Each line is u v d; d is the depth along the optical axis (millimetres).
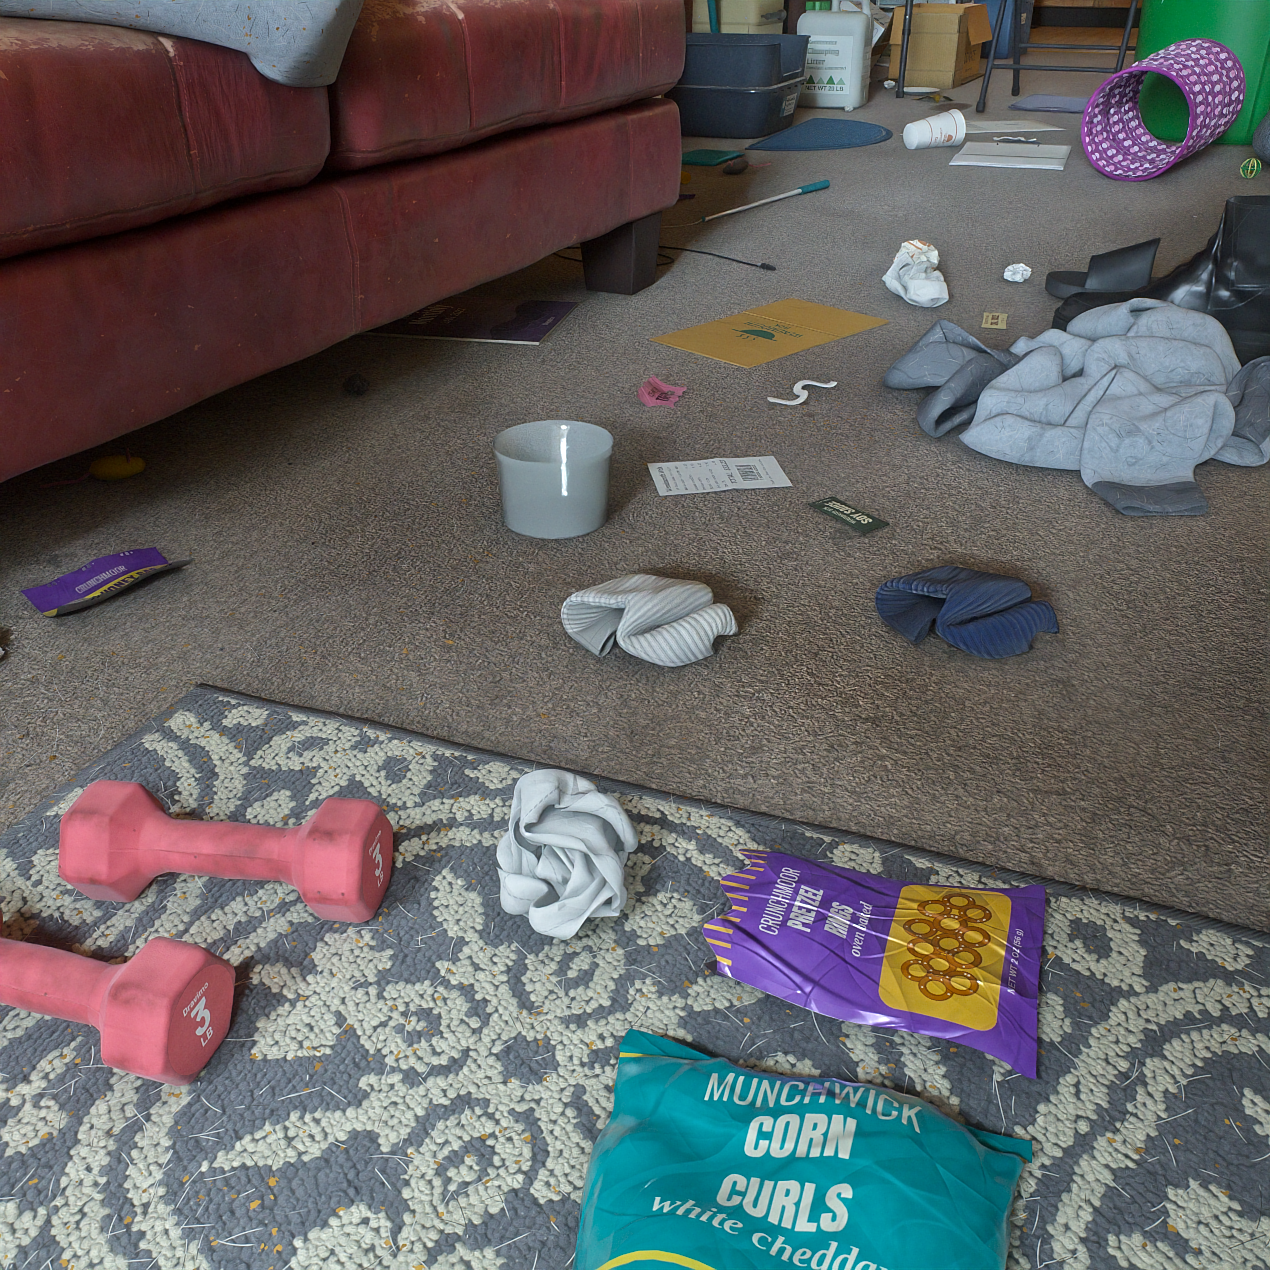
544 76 1447
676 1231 439
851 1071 584
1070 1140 549
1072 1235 509
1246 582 1033
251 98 1044
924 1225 451
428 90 1255
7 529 1151
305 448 1328
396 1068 588
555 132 1539
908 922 643
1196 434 1191
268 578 1057
